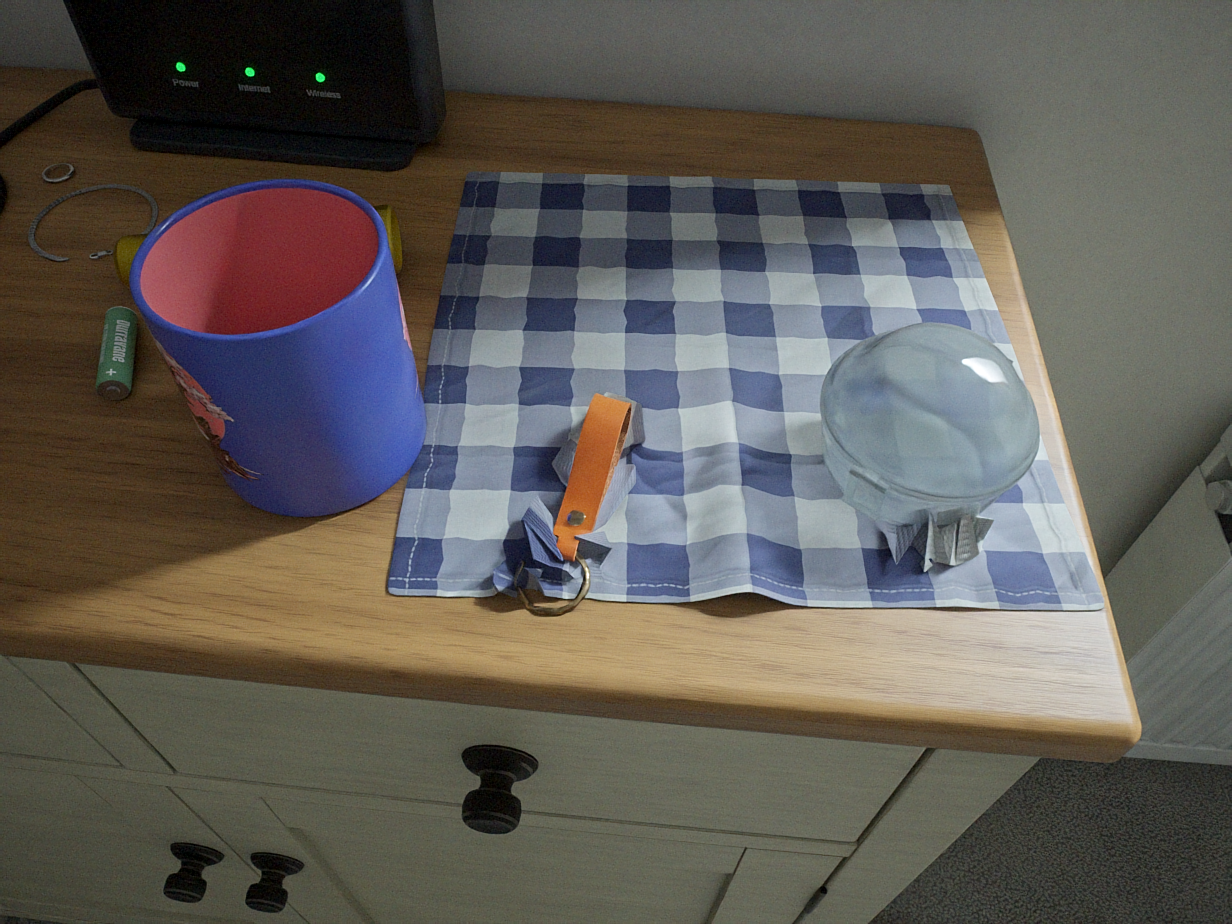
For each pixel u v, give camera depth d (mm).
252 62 502
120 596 357
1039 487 398
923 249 496
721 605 361
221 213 358
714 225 504
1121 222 623
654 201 517
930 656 349
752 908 619
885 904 580
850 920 618
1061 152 588
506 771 432
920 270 485
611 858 557
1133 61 537
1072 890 1050
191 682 406
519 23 556
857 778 422
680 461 403
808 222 509
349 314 318
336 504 378
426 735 428
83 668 406
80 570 364
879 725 338
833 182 532
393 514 384
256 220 368
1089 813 1105
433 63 505
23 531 375
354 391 341
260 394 323
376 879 685
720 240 496
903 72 557
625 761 430
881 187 531
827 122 573
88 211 504
